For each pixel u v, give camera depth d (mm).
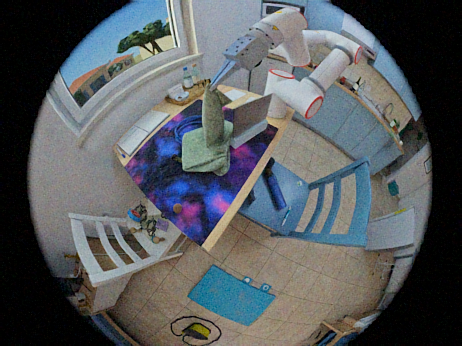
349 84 790
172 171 399
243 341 433
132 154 443
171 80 594
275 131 474
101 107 335
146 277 763
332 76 229
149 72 454
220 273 808
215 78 217
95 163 420
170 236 566
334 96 859
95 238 485
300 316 541
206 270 848
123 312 421
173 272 822
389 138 527
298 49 153
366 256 689
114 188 625
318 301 594
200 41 491
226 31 531
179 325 525
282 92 369
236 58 162
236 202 355
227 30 525
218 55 720
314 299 621
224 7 261
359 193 285
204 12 256
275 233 803
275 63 962
